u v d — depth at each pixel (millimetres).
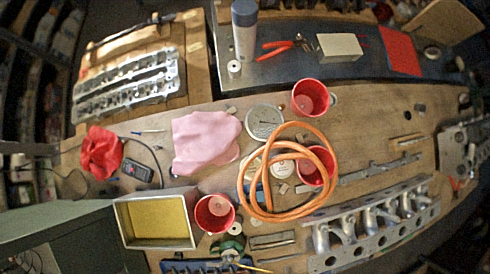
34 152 408
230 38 584
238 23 372
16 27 446
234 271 503
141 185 532
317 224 471
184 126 532
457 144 383
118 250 396
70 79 1461
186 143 531
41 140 1157
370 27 589
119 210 411
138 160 536
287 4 508
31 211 273
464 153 368
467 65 1471
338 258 404
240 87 575
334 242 521
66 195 530
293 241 521
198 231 442
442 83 748
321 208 527
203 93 768
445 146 451
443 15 360
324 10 568
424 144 534
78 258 242
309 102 534
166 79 671
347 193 529
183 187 509
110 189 482
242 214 528
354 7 504
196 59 776
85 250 274
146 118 542
